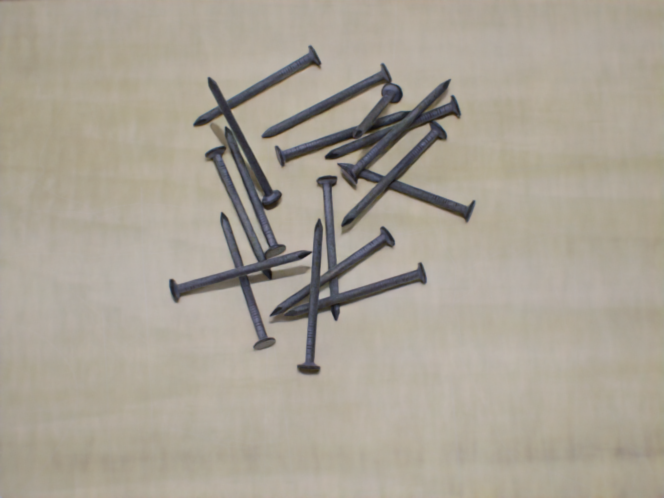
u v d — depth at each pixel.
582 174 0.621
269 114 0.630
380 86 0.632
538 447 0.594
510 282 0.610
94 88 0.635
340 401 0.600
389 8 0.641
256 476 0.593
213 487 0.592
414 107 0.630
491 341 0.605
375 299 0.610
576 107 0.628
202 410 0.600
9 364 0.606
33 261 0.617
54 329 0.609
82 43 0.640
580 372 0.601
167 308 0.611
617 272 0.611
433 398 0.599
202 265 0.615
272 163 0.625
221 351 0.606
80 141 0.629
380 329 0.607
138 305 0.611
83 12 0.643
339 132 0.623
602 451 0.593
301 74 0.634
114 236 0.618
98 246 0.618
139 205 0.622
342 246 0.616
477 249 0.614
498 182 0.621
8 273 0.615
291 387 0.602
